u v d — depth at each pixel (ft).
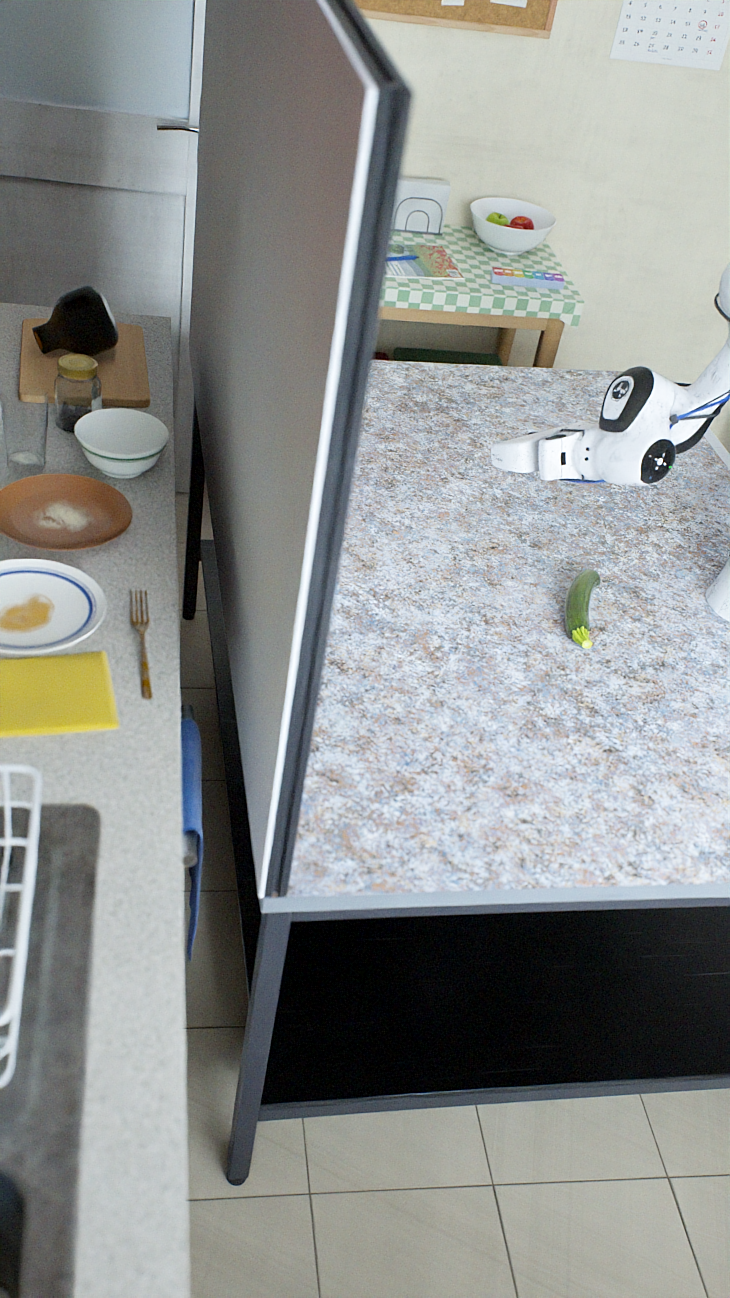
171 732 4.692
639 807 5.627
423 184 10.522
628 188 11.051
